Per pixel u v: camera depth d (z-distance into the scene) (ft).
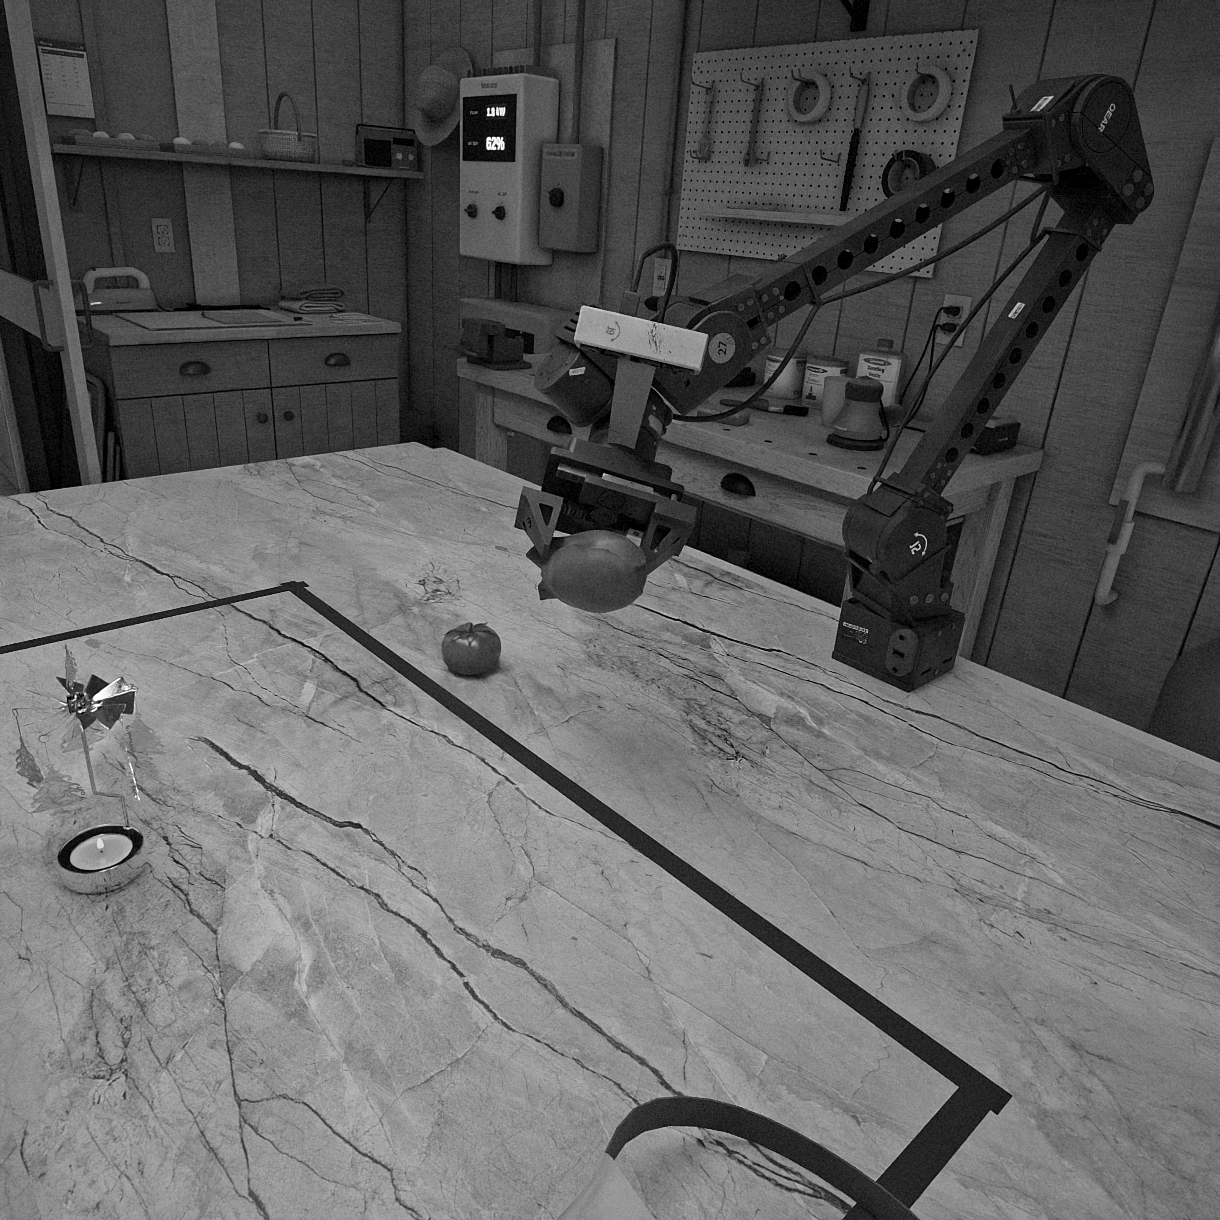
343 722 2.644
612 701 2.857
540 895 2.040
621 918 1.990
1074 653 7.080
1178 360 6.051
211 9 10.252
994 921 2.054
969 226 6.949
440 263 12.314
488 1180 1.437
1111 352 6.406
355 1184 1.417
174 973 1.770
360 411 11.163
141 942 1.836
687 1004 1.785
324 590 3.493
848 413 6.448
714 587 3.776
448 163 11.685
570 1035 1.701
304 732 2.582
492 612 3.408
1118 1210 1.452
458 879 2.070
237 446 10.305
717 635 3.351
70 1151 1.431
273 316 10.751
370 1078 1.590
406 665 2.984
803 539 8.807
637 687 2.951
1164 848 2.341
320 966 1.812
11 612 3.150
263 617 3.243
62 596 3.294
